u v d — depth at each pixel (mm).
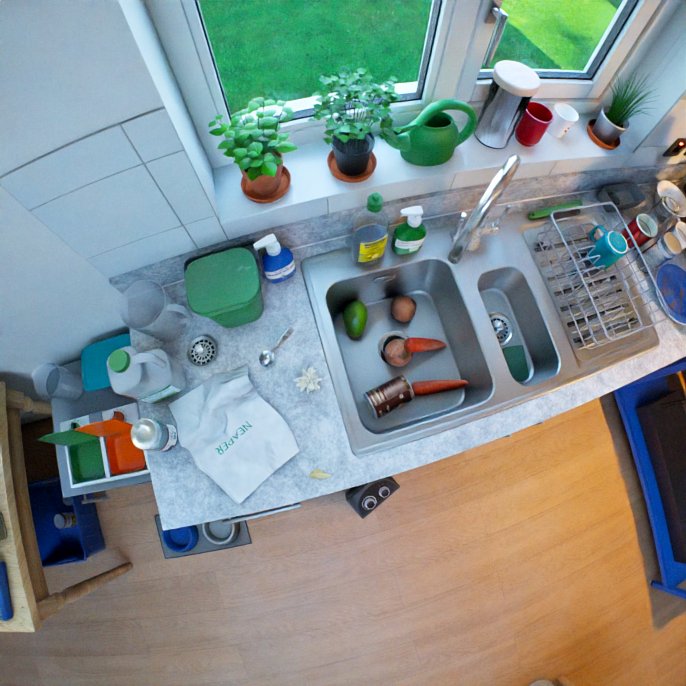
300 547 1567
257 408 804
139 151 528
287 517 1605
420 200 888
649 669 1304
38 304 820
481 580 1512
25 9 263
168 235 760
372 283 989
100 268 778
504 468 1658
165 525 764
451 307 993
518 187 925
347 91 637
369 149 750
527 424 827
